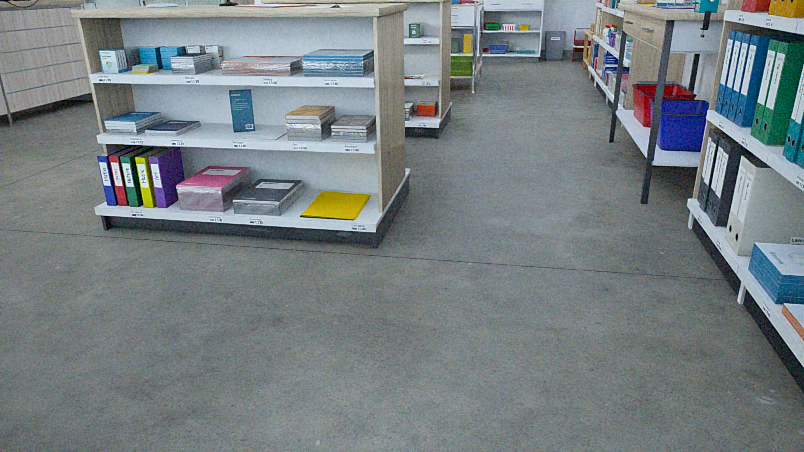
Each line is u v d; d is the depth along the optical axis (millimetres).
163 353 1806
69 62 5455
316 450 1420
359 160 2767
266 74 2438
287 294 2142
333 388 1638
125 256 2466
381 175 2497
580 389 1619
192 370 1724
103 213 2674
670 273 2253
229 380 1677
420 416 1526
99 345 1852
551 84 6482
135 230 2730
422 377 1678
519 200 3034
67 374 1714
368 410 1551
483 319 1963
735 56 2246
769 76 1926
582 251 2448
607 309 2012
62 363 1765
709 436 1445
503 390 1619
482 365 1727
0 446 1447
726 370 1688
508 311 2009
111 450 1429
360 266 2347
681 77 4304
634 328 1899
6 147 4211
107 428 1501
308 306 2059
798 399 1568
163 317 2004
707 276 2226
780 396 1580
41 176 3543
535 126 4594
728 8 2335
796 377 1628
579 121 4738
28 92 5020
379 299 2098
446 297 2105
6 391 1645
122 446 1441
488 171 3510
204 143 2543
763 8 2074
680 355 1759
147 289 2192
